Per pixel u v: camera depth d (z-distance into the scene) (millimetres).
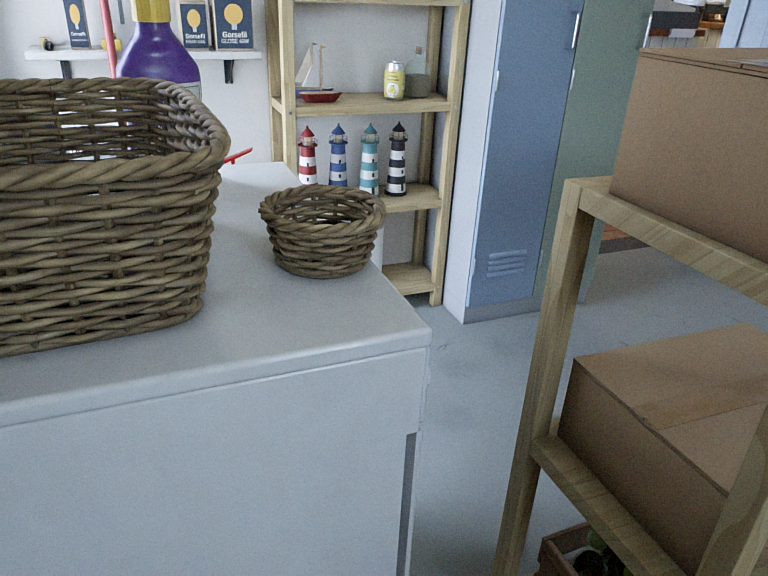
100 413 490
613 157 2156
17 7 1652
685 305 2484
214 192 533
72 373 496
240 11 1731
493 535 1416
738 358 934
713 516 708
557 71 1913
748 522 614
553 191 2121
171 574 597
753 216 587
